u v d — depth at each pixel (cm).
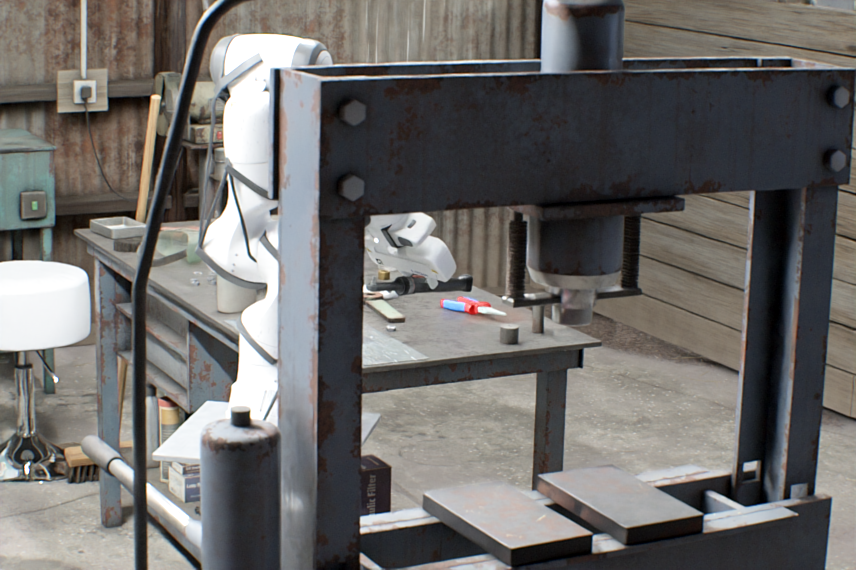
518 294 184.3
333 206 166.6
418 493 541.6
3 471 540.9
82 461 535.2
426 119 169.2
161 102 669.9
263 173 302.4
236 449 169.5
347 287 170.4
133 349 170.4
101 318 489.6
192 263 450.8
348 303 170.8
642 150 181.4
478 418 619.6
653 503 193.9
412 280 347.6
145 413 172.5
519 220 183.1
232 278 314.8
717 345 681.5
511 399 643.5
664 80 180.9
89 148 701.0
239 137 300.0
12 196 609.3
